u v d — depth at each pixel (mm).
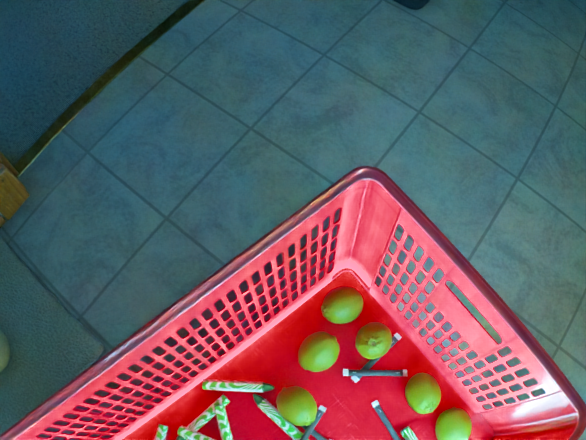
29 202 1016
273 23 1186
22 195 998
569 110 1085
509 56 1146
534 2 1237
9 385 841
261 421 832
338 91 1102
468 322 633
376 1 1214
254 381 859
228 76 1124
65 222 996
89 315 921
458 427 765
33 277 929
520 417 674
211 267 954
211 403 845
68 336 883
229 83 1116
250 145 1053
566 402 523
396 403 838
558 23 1207
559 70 1134
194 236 979
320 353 820
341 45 1154
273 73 1124
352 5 1208
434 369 859
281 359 873
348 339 884
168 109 1094
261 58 1143
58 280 948
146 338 545
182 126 1075
